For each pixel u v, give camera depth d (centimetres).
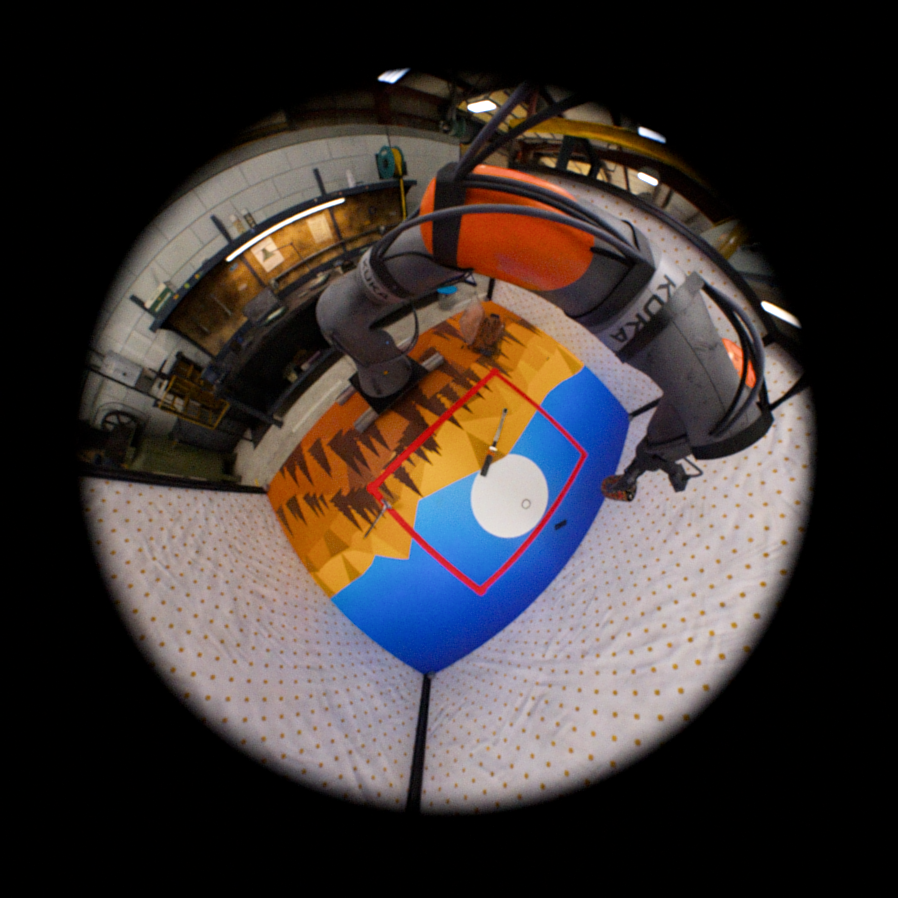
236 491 39.0
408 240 14.0
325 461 62.7
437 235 7.9
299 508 56.5
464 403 69.2
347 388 68.3
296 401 156.9
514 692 15.0
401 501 58.9
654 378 9.6
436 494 59.6
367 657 30.4
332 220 60.9
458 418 67.4
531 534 54.7
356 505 58.1
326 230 66.8
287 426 148.0
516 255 8.1
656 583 14.4
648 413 53.6
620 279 5.8
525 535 54.7
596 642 15.4
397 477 61.2
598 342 60.7
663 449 12.2
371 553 53.0
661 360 7.6
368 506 58.1
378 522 56.5
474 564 52.2
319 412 151.5
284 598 29.0
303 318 131.9
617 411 69.6
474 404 69.1
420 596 48.3
